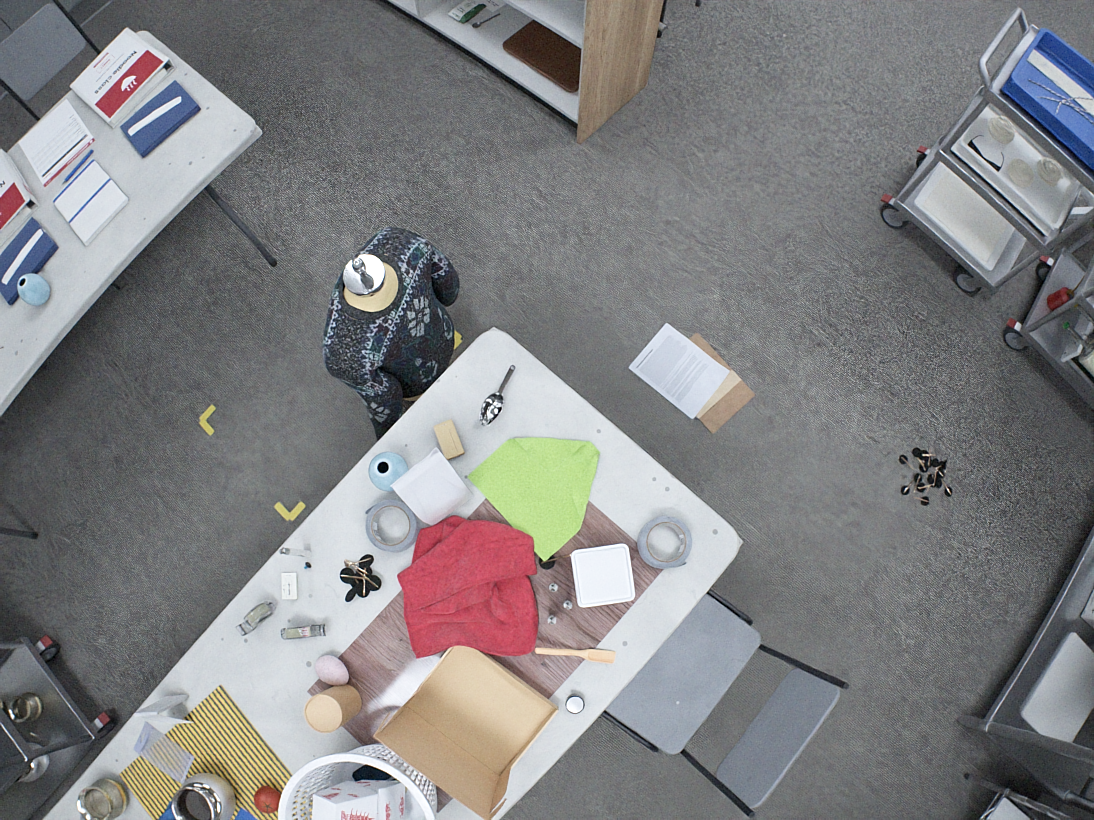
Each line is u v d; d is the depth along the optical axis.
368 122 2.571
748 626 1.683
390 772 1.077
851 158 2.556
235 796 1.291
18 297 1.591
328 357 1.660
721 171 2.523
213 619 2.094
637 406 2.290
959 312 2.393
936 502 2.210
